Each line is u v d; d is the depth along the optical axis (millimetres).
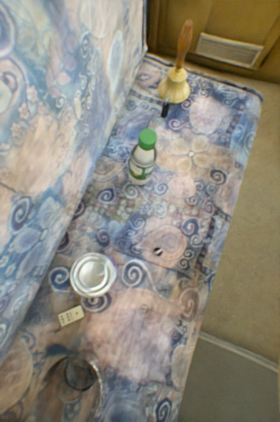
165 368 459
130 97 609
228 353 694
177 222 524
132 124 590
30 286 439
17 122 257
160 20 1073
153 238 514
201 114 603
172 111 604
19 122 259
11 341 446
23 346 461
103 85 450
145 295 492
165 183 554
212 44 1057
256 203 998
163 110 576
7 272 348
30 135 281
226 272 926
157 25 1090
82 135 414
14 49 245
